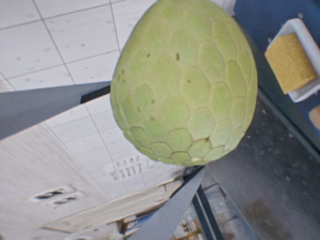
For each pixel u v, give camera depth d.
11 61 0.634
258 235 1.016
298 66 0.463
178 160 0.161
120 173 1.704
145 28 0.145
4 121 0.146
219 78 0.141
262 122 0.633
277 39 0.484
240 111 0.152
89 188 1.800
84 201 2.054
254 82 0.164
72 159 1.283
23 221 1.945
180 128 0.142
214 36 0.141
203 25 0.139
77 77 0.765
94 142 1.178
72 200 1.904
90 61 0.727
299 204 0.664
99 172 1.552
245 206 0.989
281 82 0.510
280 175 0.675
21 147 1.019
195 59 0.135
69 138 1.066
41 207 1.796
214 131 0.146
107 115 1.012
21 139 0.970
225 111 0.145
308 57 0.469
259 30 0.599
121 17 0.634
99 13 0.603
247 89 0.156
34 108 0.156
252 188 0.860
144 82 0.138
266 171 0.728
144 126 0.146
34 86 0.736
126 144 1.325
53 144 1.087
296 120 0.557
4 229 1.955
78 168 1.412
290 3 0.487
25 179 1.296
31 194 1.509
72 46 0.659
